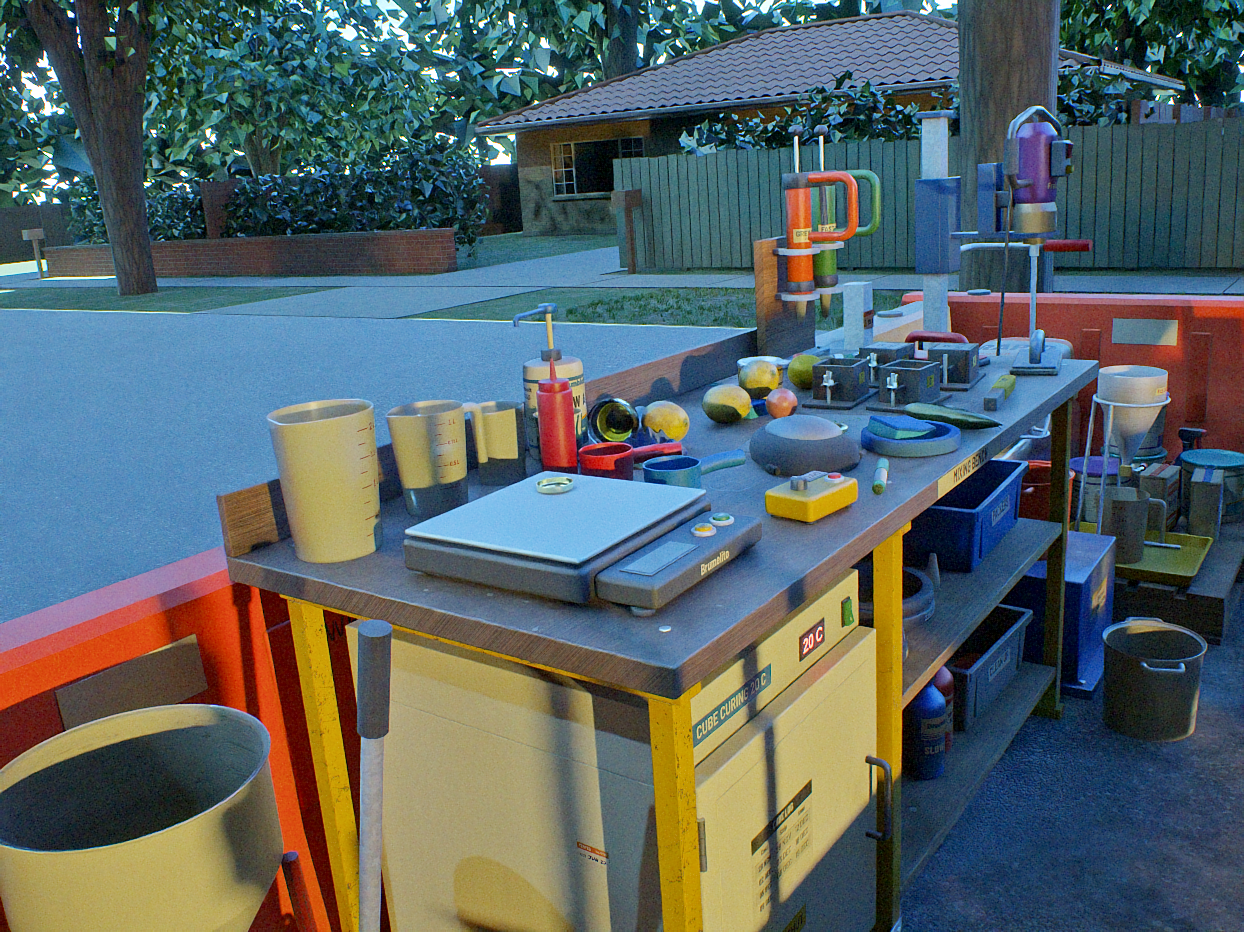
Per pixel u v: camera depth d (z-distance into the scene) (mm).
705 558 1267
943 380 2233
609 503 1408
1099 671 2755
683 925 1233
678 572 1221
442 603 1277
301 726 1783
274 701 1747
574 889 1416
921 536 2244
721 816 1300
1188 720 2459
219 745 1335
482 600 1278
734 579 1289
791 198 2479
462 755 1483
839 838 1607
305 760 1790
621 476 1648
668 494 1429
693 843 1223
